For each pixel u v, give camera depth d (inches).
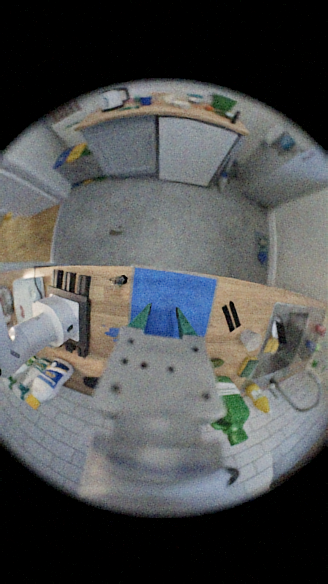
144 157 24.85
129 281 13.00
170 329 14.12
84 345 12.91
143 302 13.40
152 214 43.07
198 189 40.65
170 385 2.80
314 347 15.01
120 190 39.75
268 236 45.09
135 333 4.62
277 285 43.03
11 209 18.34
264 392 17.87
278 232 38.25
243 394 18.23
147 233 44.70
